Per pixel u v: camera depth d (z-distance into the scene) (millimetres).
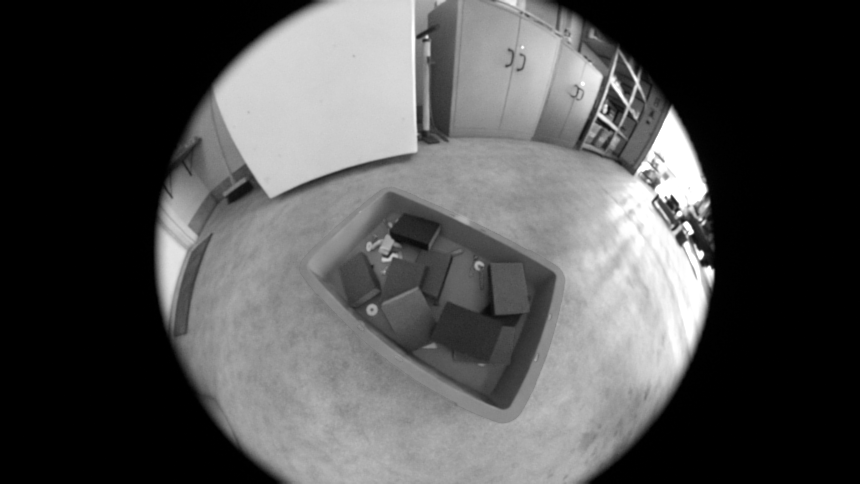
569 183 648
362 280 300
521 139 964
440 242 404
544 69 467
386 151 559
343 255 360
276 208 493
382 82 331
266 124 255
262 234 415
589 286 338
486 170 620
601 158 1292
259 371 187
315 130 374
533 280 331
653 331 213
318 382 213
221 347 173
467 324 234
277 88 185
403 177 568
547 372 234
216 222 480
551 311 233
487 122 795
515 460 125
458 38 332
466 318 238
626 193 785
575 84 524
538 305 283
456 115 720
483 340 221
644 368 155
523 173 637
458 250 378
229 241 395
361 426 175
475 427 184
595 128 946
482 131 846
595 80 436
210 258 335
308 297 312
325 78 246
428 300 324
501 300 269
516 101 683
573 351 250
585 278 352
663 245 474
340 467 102
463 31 297
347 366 242
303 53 138
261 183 398
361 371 240
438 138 824
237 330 224
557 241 422
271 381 184
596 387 186
